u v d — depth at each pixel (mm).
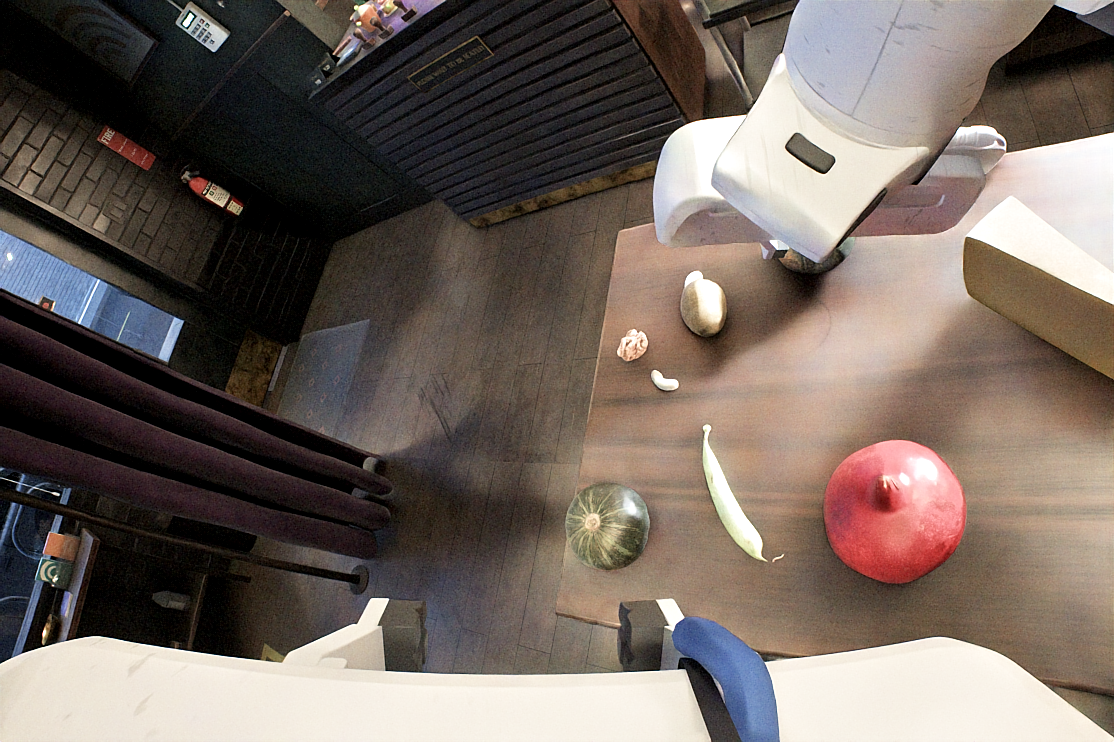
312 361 2948
